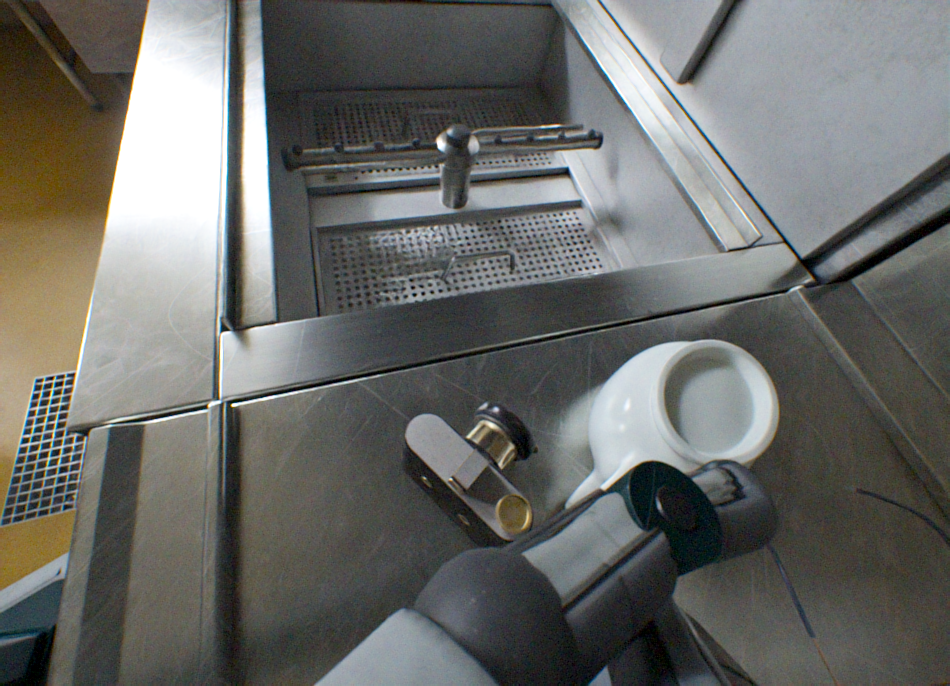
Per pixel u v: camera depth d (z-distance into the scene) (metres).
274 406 0.269
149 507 0.231
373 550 0.237
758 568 0.262
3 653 0.579
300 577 0.226
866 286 0.396
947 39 0.288
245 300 0.303
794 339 0.361
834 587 0.263
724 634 0.242
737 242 0.413
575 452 0.283
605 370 0.318
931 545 0.287
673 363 0.235
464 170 0.549
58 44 1.713
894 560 0.278
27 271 1.203
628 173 0.576
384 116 0.688
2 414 1.012
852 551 0.277
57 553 0.895
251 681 0.202
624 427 0.233
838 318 0.381
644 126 0.492
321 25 0.601
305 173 0.473
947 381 0.351
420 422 0.217
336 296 0.505
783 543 0.273
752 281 0.392
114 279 0.299
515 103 0.790
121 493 0.230
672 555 0.055
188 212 0.337
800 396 0.332
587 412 0.299
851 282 0.407
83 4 1.265
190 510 0.234
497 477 0.210
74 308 1.169
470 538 0.242
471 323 0.324
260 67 0.441
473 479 0.197
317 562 0.230
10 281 1.181
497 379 0.301
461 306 0.330
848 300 0.395
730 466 0.074
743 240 0.416
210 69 0.431
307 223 0.542
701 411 0.229
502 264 0.568
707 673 0.052
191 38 0.452
